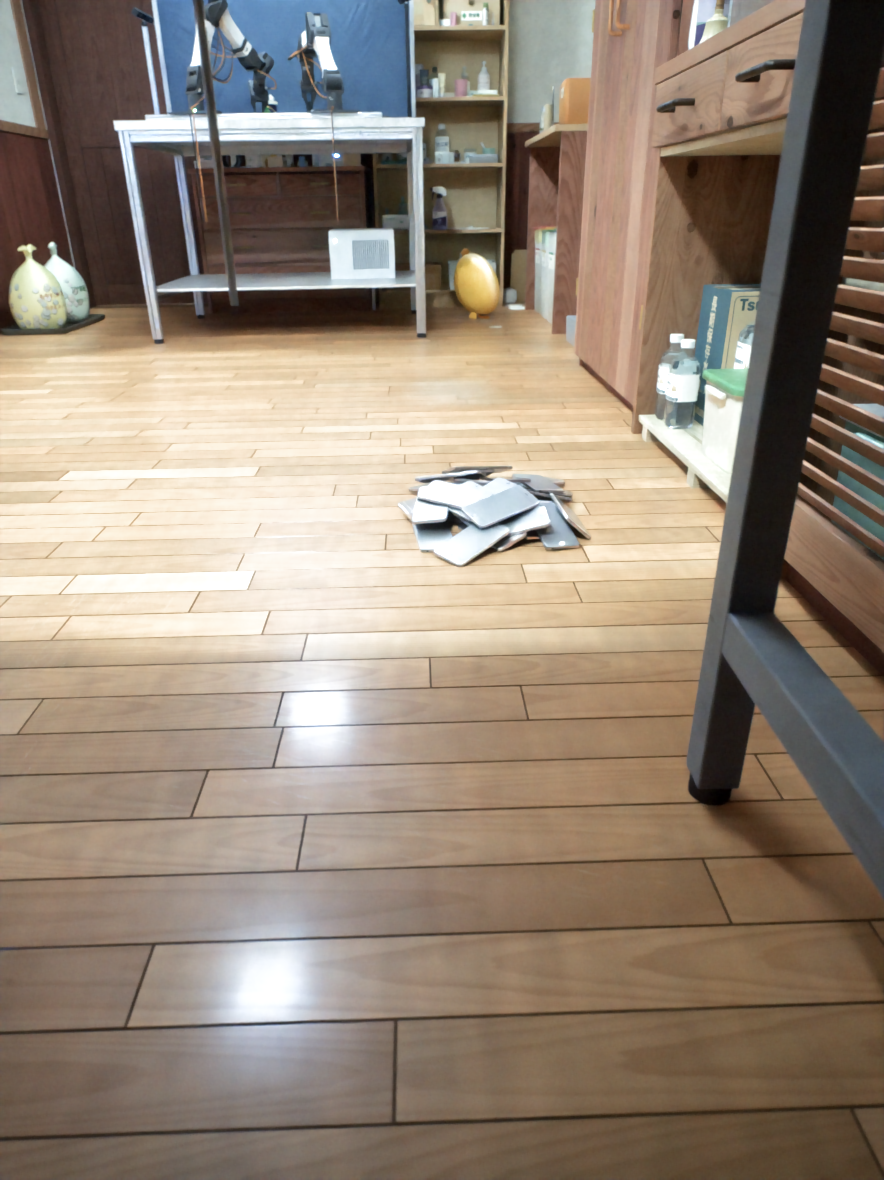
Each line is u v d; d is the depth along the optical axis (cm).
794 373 60.4
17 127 422.3
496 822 77.5
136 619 117.2
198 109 327.0
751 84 125.8
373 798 80.8
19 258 422.9
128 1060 56.3
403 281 373.9
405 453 194.4
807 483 119.3
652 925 66.1
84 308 430.3
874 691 97.1
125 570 133.3
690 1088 53.9
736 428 154.0
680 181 181.7
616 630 112.1
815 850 73.5
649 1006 59.4
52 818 78.9
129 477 180.0
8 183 413.3
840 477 114.1
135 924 67.0
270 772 84.8
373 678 101.5
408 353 328.2
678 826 76.6
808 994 60.1
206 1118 52.6
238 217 441.7
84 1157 50.5
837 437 100.2
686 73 155.1
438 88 442.4
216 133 62.2
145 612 119.2
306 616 117.2
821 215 55.6
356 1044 57.1
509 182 475.7
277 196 437.8
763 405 61.5
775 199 58.5
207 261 451.2
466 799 80.5
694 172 181.0
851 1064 55.2
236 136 327.6
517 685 99.6
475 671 102.7
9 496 169.1
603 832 76.0
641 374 200.8
